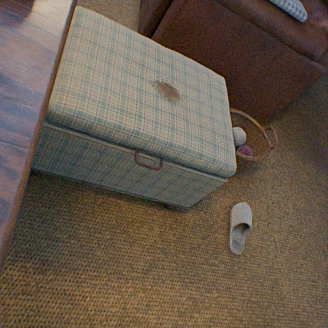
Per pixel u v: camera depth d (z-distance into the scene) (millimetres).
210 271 1255
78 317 931
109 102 833
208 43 1405
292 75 1565
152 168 892
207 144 962
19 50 230
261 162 1790
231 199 1516
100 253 1056
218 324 1163
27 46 235
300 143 2134
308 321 1406
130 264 1093
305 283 1511
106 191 1178
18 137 198
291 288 1447
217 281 1250
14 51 227
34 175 1056
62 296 935
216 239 1349
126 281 1057
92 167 962
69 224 1047
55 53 247
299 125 2250
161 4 1399
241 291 1289
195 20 1309
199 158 941
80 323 926
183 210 1329
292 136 2121
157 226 1224
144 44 1028
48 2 269
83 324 929
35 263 938
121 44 965
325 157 2229
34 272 926
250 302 1287
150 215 1231
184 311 1116
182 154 917
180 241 1247
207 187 1079
